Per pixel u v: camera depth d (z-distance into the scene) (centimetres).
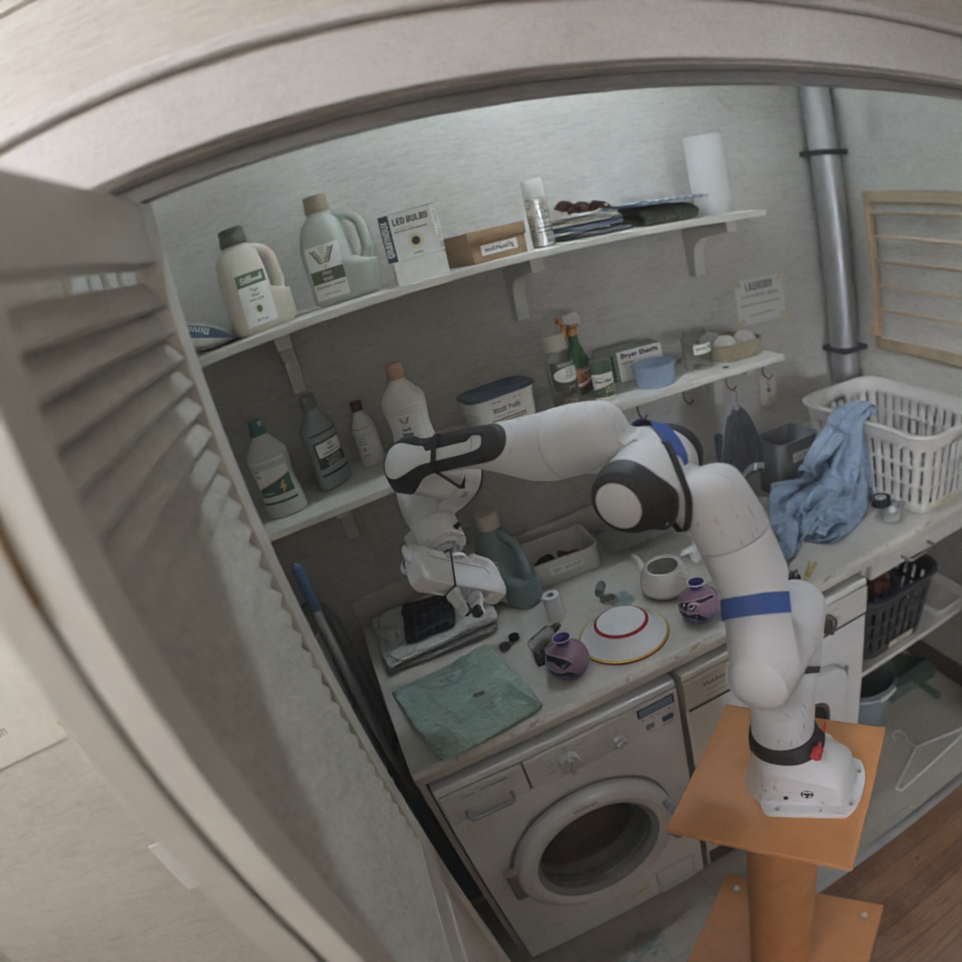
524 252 142.1
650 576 166.9
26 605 28.0
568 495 201.7
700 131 171.7
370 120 62.7
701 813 114.8
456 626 169.8
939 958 148.0
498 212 158.6
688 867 188.7
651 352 179.9
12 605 27.5
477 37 57.9
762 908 133.6
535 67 62.4
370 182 141.2
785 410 226.6
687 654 152.1
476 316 167.9
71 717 31.2
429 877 96.8
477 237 135.6
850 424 180.7
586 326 182.7
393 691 157.8
